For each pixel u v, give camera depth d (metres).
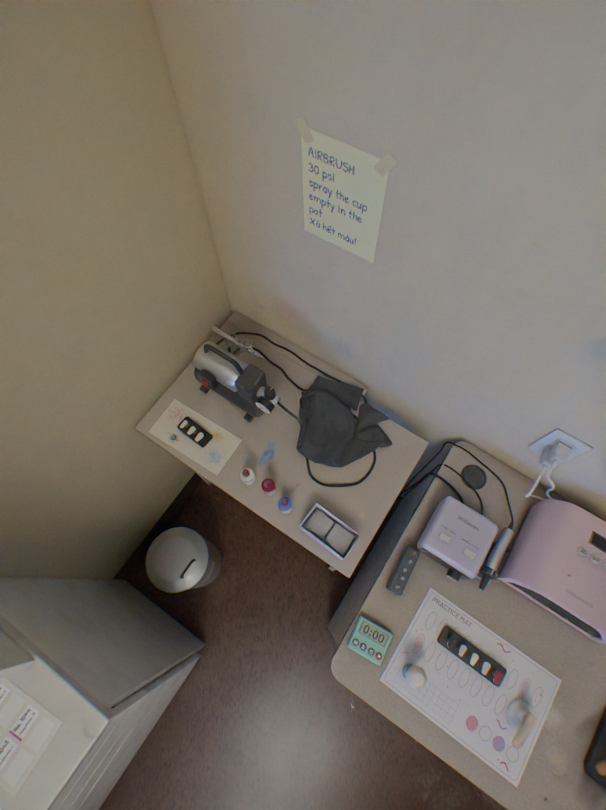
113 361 0.920
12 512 0.900
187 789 1.418
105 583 1.448
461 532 0.919
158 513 1.602
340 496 1.035
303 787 1.422
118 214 0.728
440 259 0.656
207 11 0.550
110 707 0.819
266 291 1.044
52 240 0.650
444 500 0.953
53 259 0.668
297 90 0.566
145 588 1.640
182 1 0.559
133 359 0.976
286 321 1.109
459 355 0.815
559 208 0.495
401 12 0.431
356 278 0.807
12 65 0.492
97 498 1.166
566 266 0.547
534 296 0.611
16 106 0.517
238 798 1.411
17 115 0.523
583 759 0.833
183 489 1.681
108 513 1.266
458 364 0.839
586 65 0.384
